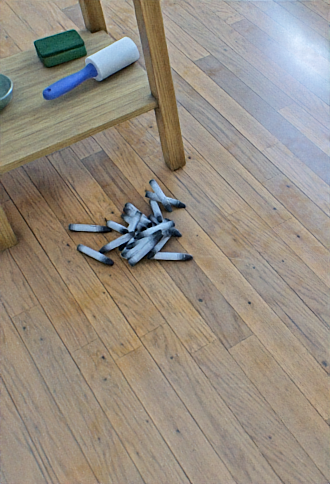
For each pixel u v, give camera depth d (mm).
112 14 1932
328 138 1554
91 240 1366
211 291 1273
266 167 1495
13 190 1468
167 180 1476
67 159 1530
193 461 1056
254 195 1438
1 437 1092
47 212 1421
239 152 1530
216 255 1331
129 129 1594
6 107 1356
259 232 1368
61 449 1076
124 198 1443
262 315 1234
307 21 1882
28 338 1215
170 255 1317
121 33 1866
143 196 1445
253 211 1407
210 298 1262
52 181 1483
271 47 1803
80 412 1117
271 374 1153
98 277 1303
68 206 1431
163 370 1164
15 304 1266
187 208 1418
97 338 1211
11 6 1974
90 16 1499
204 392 1134
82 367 1173
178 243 1355
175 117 1403
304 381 1143
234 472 1043
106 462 1059
